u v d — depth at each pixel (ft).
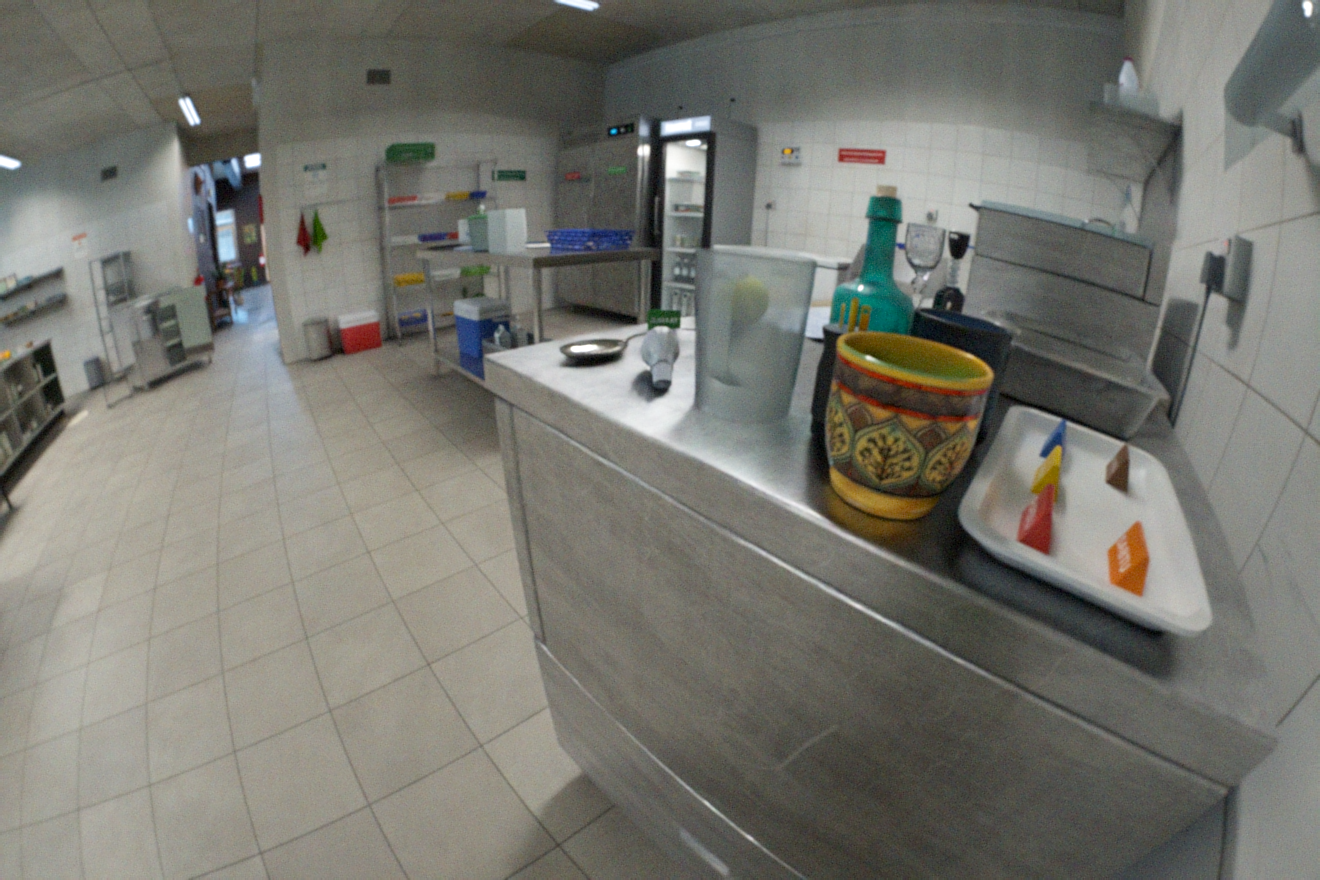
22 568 2.908
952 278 1.273
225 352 13.456
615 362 1.607
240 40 6.705
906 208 10.017
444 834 2.339
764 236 13.209
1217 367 1.272
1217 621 0.472
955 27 7.225
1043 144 7.104
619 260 6.816
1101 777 0.477
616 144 12.569
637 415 1.205
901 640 0.748
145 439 7.002
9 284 6.093
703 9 9.911
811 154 11.246
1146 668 0.440
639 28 11.461
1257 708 0.291
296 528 5.112
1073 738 0.520
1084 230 2.116
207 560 4.282
